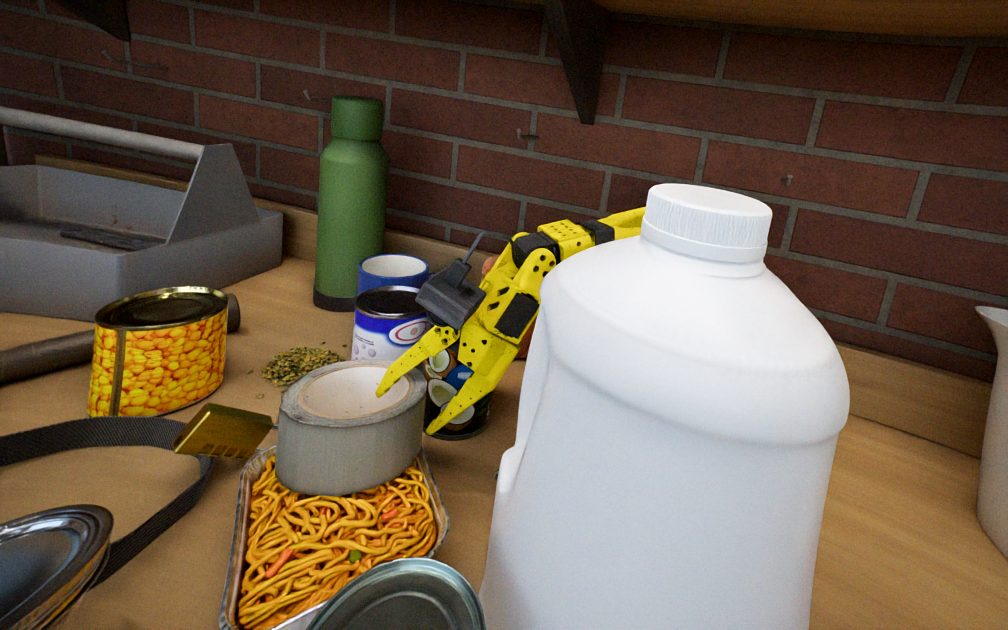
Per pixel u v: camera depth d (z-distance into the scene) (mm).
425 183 857
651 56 717
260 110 929
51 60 1030
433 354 436
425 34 813
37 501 461
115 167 1006
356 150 710
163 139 743
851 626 429
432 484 425
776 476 224
